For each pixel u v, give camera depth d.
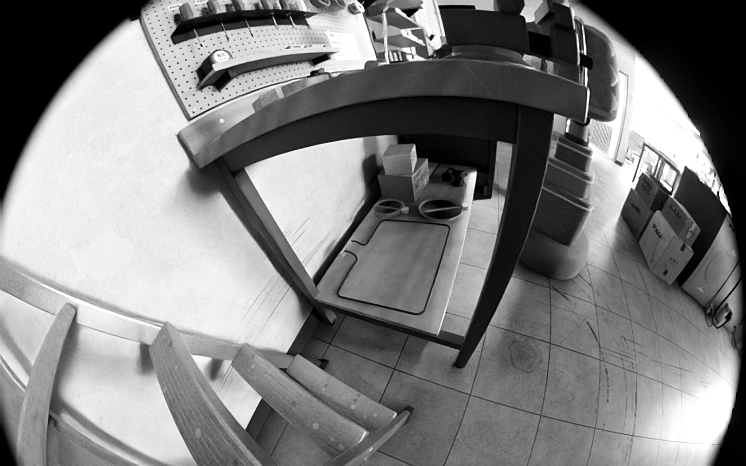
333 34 0.395
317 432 0.383
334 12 0.295
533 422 0.612
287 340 0.916
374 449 0.398
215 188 0.446
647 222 0.590
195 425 0.198
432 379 0.820
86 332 0.210
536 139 0.139
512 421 0.645
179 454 0.476
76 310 0.144
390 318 0.742
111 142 0.130
